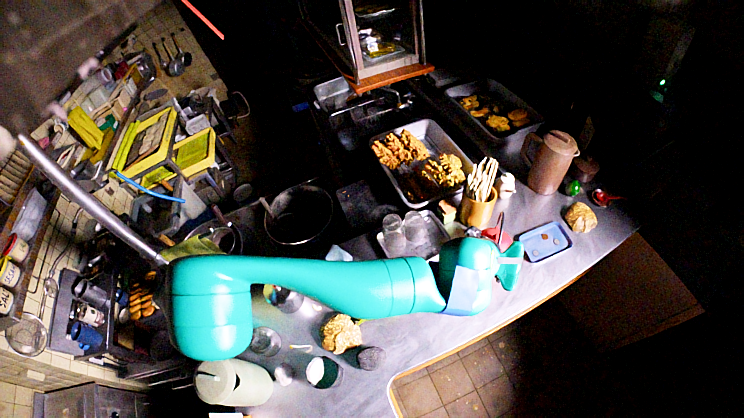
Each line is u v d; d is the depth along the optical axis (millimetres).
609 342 1185
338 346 715
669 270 750
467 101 1174
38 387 788
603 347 1241
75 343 798
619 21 1354
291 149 2753
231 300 254
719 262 694
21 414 646
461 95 1267
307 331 775
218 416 540
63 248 977
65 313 824
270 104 3357
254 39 4024
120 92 1516
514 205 911
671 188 928
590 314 1284
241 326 257
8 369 591
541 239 819
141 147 1656
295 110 2052
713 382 918
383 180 1114
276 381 697
